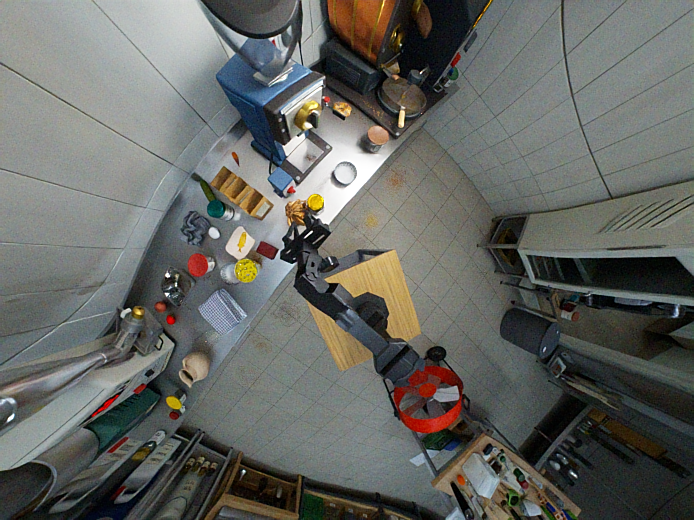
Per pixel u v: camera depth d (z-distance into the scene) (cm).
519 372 236.0
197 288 75.4
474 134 120.8
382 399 189.6
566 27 63.4
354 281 82.8
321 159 74.0
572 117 72.5
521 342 163.3
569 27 63.3
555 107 72.9
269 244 77.1
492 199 168.6
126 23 27.7
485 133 110.2
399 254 171.0
